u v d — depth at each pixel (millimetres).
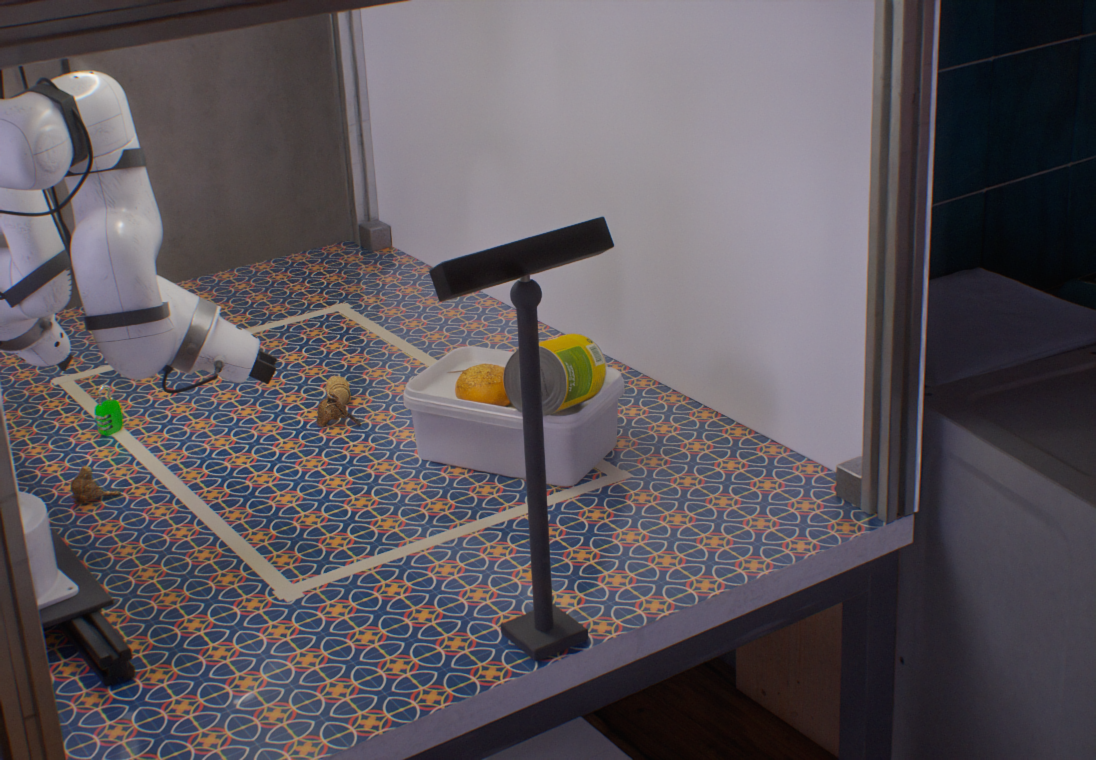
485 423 1808
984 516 1638
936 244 2767
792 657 2635
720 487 1784
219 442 1959
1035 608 1589
